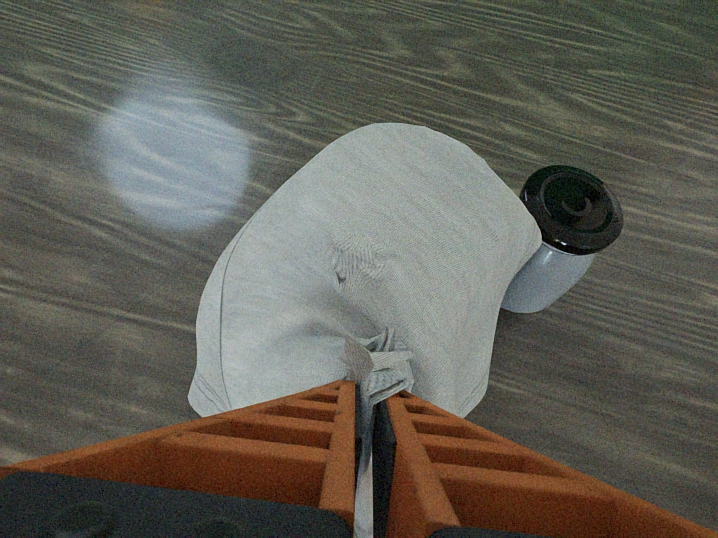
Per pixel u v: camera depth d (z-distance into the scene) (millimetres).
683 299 354
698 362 330
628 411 307
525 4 526
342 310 151
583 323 335
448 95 438
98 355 289
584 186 274
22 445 261
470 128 420
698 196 408
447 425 74
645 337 335
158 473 51
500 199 147
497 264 146
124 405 276
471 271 134
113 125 379
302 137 394
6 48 409
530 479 52
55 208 336
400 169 147
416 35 478
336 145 152
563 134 429
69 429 267
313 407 75
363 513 90
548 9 526
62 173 351
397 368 98
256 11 470
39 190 342
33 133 367
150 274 319
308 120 404
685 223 392
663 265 368
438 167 149
